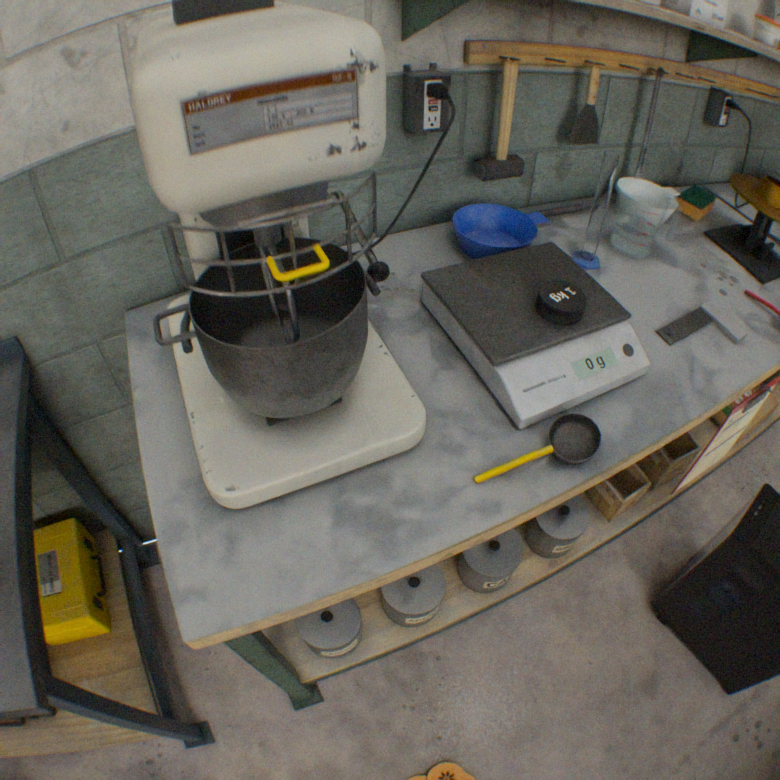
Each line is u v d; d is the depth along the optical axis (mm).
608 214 1146
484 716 1158
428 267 975
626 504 1253
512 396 708
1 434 722
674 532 1495
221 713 1152
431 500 653
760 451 1688
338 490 663
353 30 313
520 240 1026
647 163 1218
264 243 506
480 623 1343
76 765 968
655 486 1345
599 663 1233
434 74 800
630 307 909
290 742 1110
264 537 617
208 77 291
